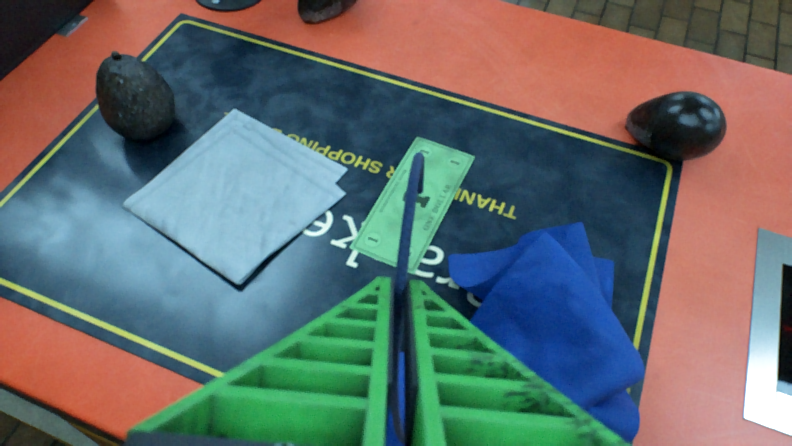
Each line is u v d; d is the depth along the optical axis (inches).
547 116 26.87
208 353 20.18
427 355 5.17
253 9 30.91
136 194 23.69
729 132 26.49
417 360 5.07
